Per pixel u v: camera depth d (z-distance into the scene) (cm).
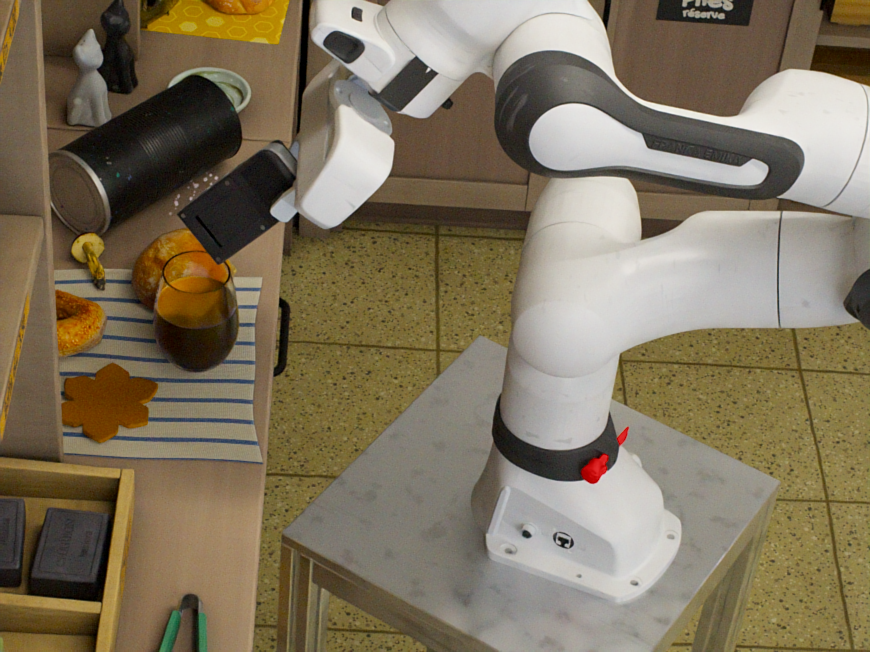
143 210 225.7
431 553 217.1
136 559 188.7
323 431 327.7
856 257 185.7
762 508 226.6
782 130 167.7
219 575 188.1
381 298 352.3
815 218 193.8
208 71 242.3
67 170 217.4
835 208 176.2
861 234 184.9
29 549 186.9
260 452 199.8
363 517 220.1
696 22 334.5
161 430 201.0
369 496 222.4
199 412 203.3
